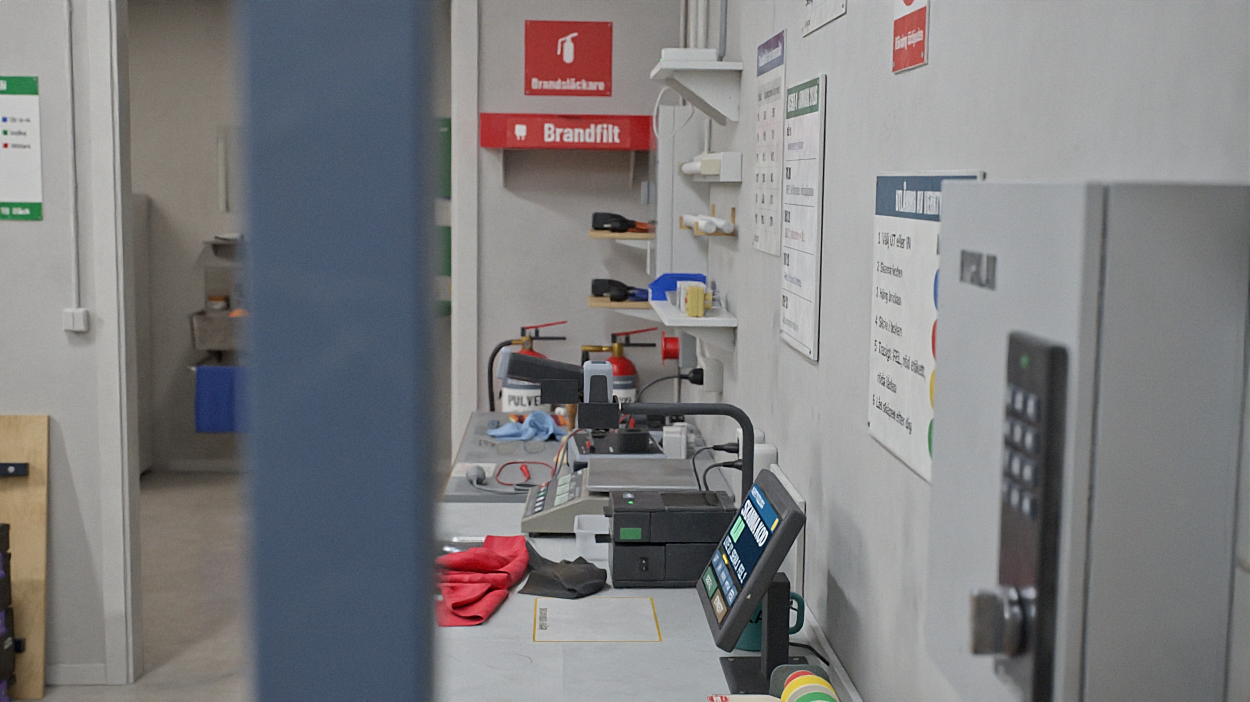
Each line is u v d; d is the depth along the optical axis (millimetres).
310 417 320
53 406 4431
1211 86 862
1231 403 816
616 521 2372
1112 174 1014
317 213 315
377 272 317
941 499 1087
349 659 326
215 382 7250
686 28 4397
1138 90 970
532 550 2501
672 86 3324
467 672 1976
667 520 2377
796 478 2329
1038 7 1174
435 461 339
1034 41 1183
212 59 7544
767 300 2664
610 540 2429
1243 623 817
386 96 313
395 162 314
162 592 5529
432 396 329
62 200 4362
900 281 1608
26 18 4298
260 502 321
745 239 2982
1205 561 825
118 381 4420
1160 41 936
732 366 3184
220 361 7723
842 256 1968
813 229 2132
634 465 2900
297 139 313
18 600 4397
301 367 318
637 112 4418
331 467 321
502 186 4423
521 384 4332
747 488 2205
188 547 6197
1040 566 832
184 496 7172
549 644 2099
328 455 321
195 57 7539
